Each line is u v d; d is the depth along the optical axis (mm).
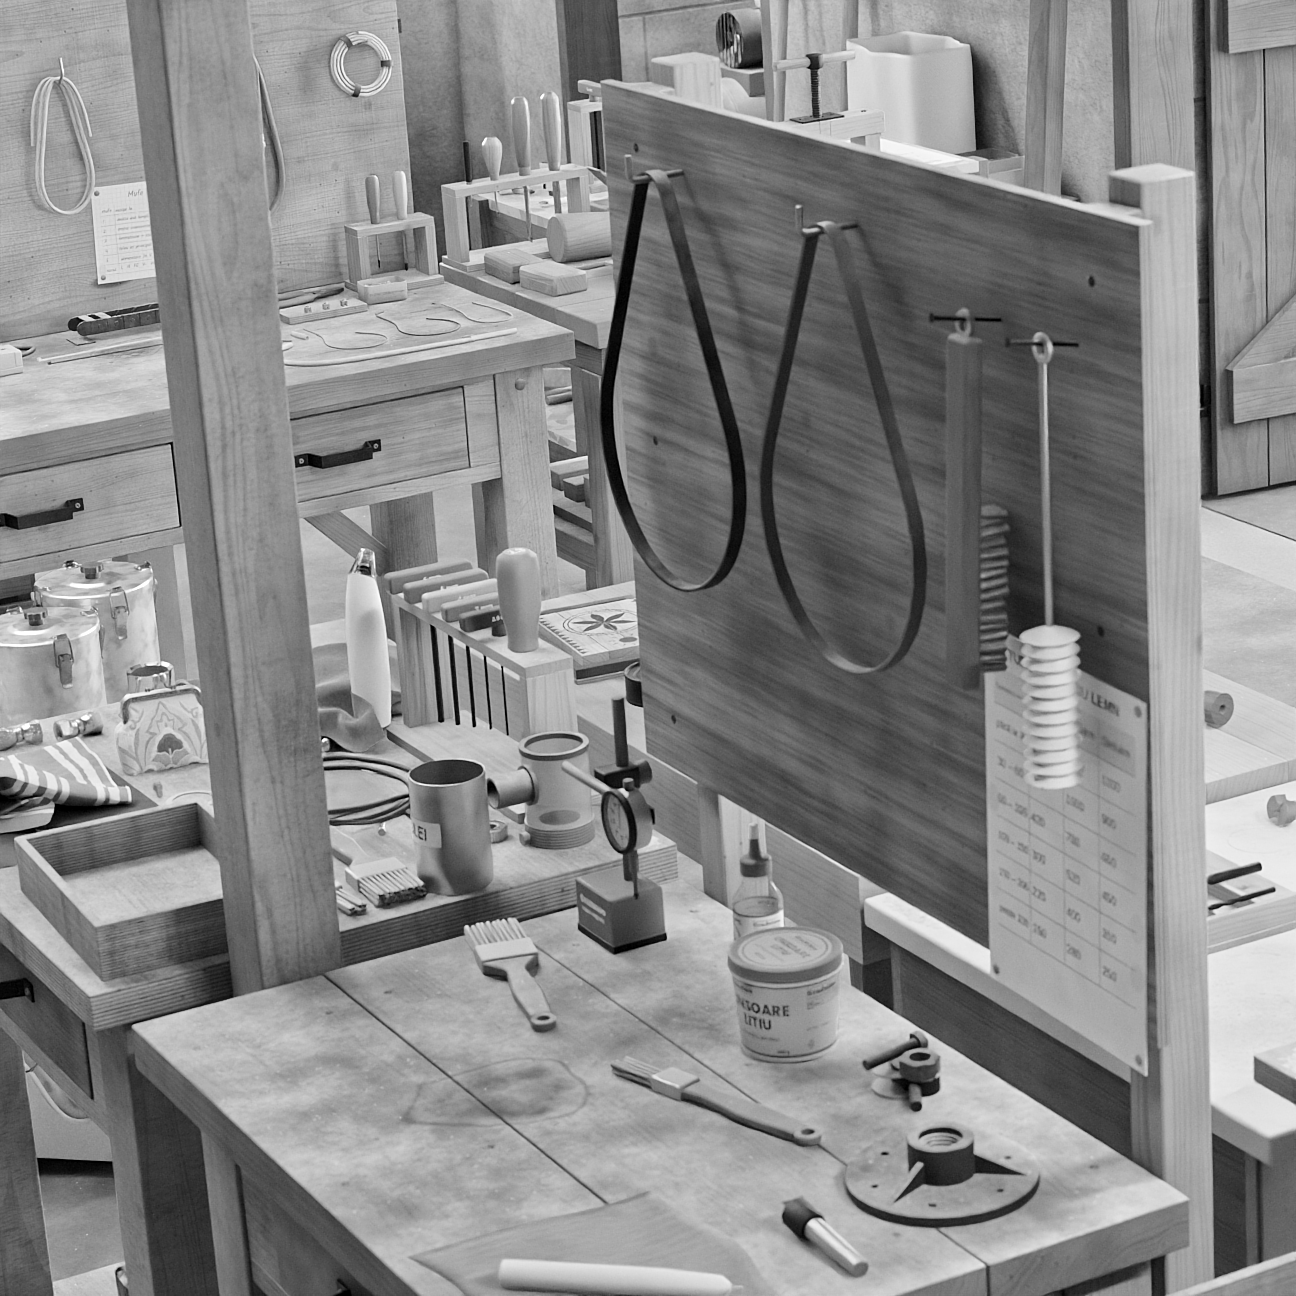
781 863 3627
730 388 3146
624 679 4072
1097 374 2654
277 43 5771
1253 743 3764
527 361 5497
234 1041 3204
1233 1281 2687
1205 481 7504
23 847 3548
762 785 3246
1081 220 2631
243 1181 3203
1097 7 7143
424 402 5479
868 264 2903
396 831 3680
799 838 3205
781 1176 2897
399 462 5484
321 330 5627
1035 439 2743
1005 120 7506
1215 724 3823
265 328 3160
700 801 3429
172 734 3877
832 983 3084
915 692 2977
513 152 9551
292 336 5598
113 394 5333
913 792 3013
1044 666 2713
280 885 3302
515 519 5600
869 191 2879
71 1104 4778
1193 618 2730
